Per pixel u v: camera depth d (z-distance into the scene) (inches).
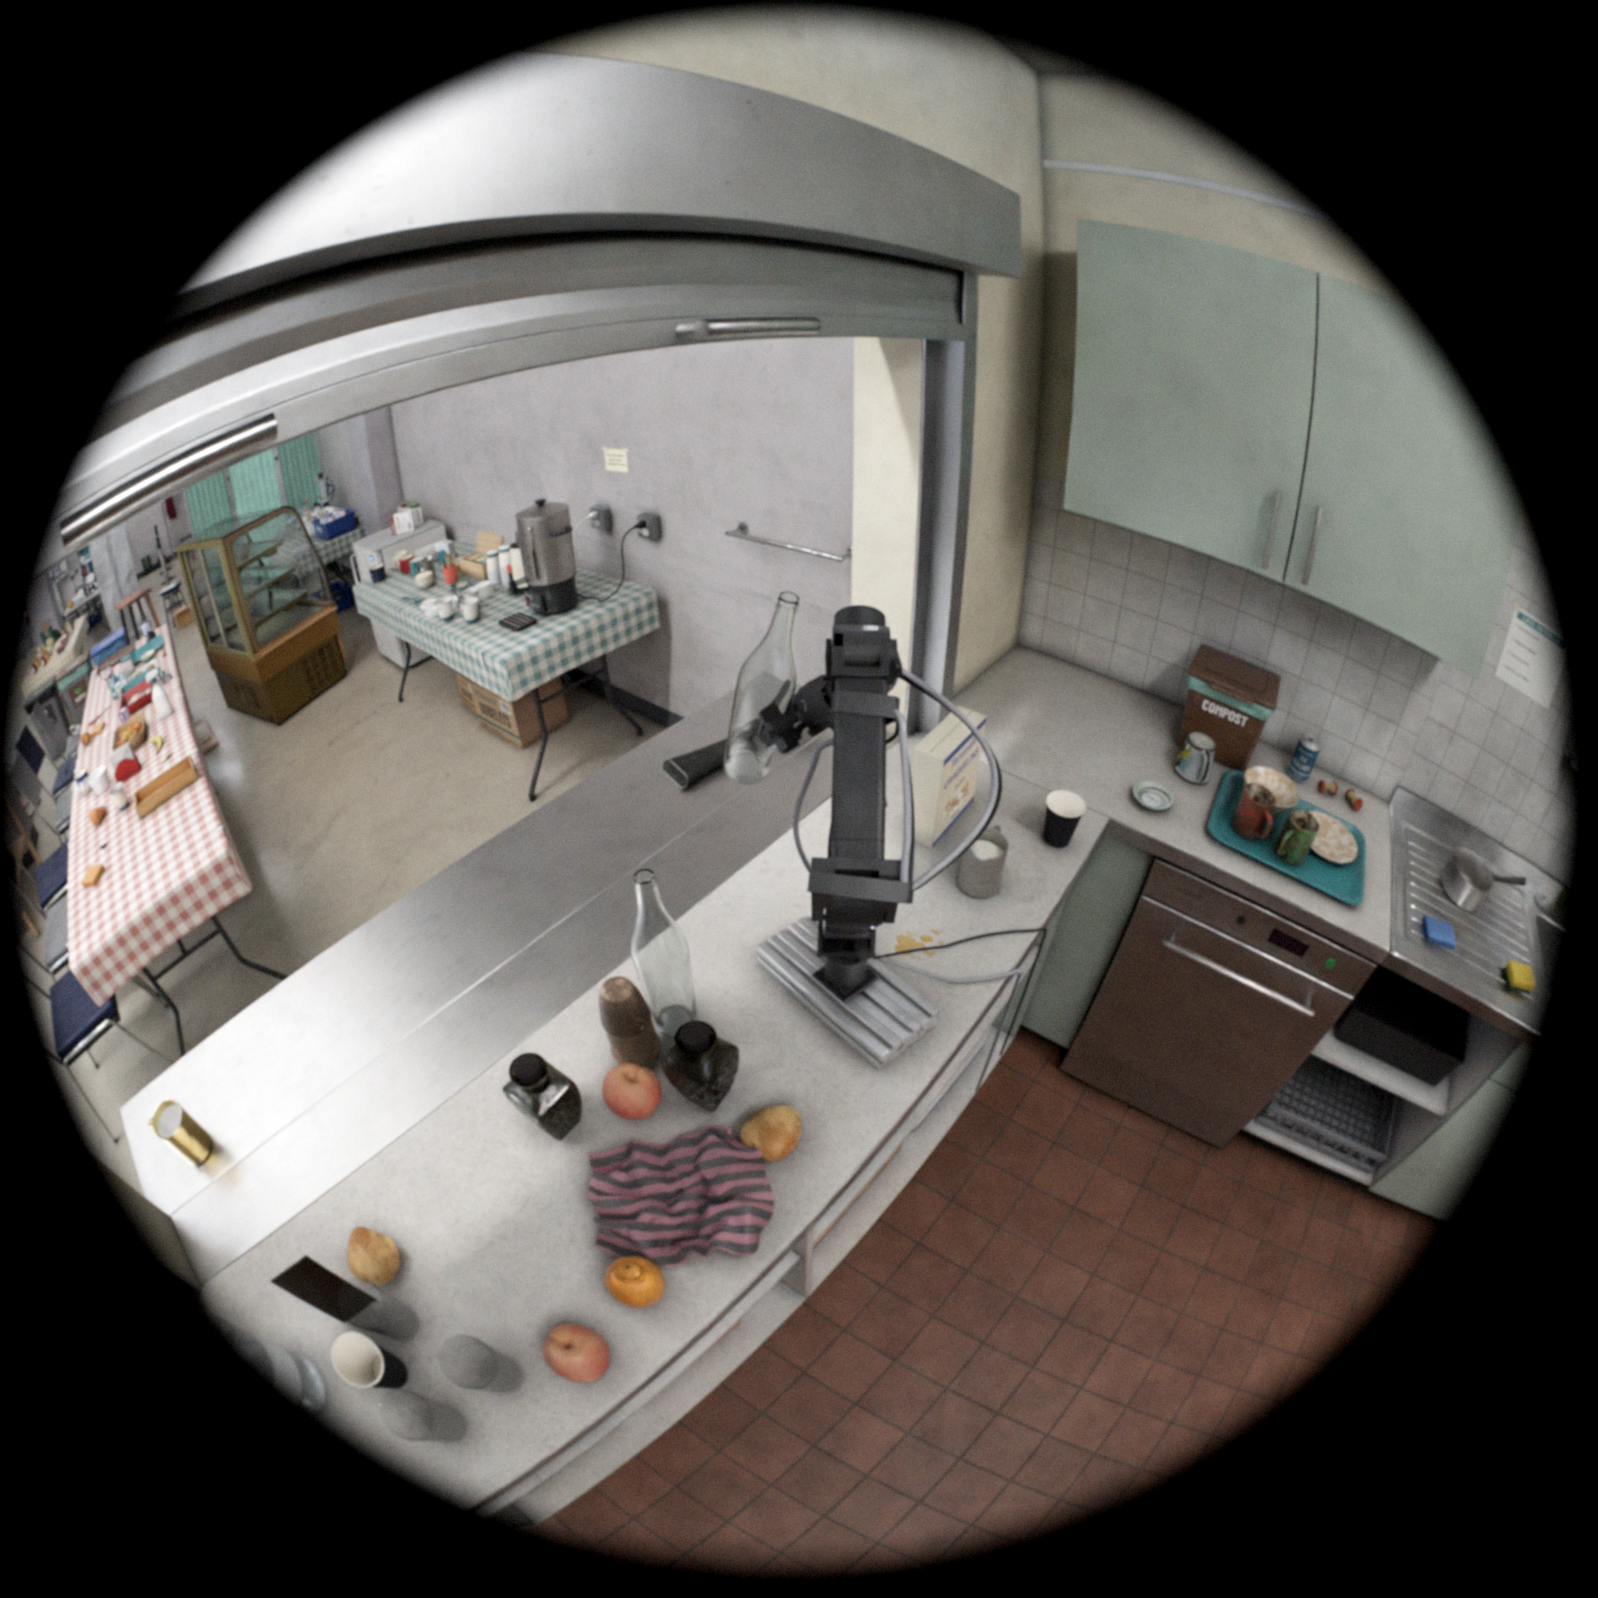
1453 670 44.23
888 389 47.38
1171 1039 60.75
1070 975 67.99
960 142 35.80
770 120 18.48
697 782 59.45
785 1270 42.14
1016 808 56.09
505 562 116.54
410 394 17.79
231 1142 29.99
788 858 52.09
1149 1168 63.29
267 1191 28.05
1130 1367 44.69
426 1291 25.67
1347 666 53.43
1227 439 42.54
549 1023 40.46
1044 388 61.32
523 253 18.47
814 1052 39.14
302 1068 35.66
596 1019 40.86
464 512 148.11
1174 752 62.24
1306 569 41.99
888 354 45.66
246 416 13.63
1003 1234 59.72
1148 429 46.68
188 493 159.57
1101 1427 39.75
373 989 41.52
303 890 98.72
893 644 29.26
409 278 15.87
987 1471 38.12
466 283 17.58
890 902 27.44
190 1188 26.28
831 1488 38.19
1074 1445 38.73
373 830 111.14
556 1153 33.49
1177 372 42.23
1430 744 49.13
